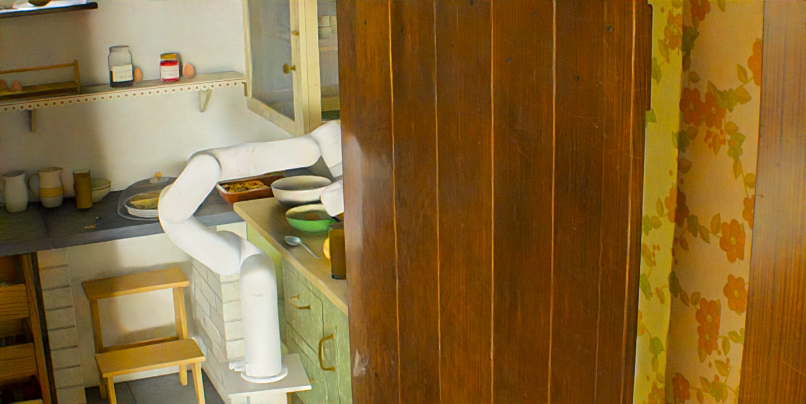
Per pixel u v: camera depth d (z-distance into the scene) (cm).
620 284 133.0
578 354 144.4
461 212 172.2
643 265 153.4
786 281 85.4
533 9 143.4
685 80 138.9
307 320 330.0
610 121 130.4
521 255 155.8
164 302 446.5
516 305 159.1
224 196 407.3
